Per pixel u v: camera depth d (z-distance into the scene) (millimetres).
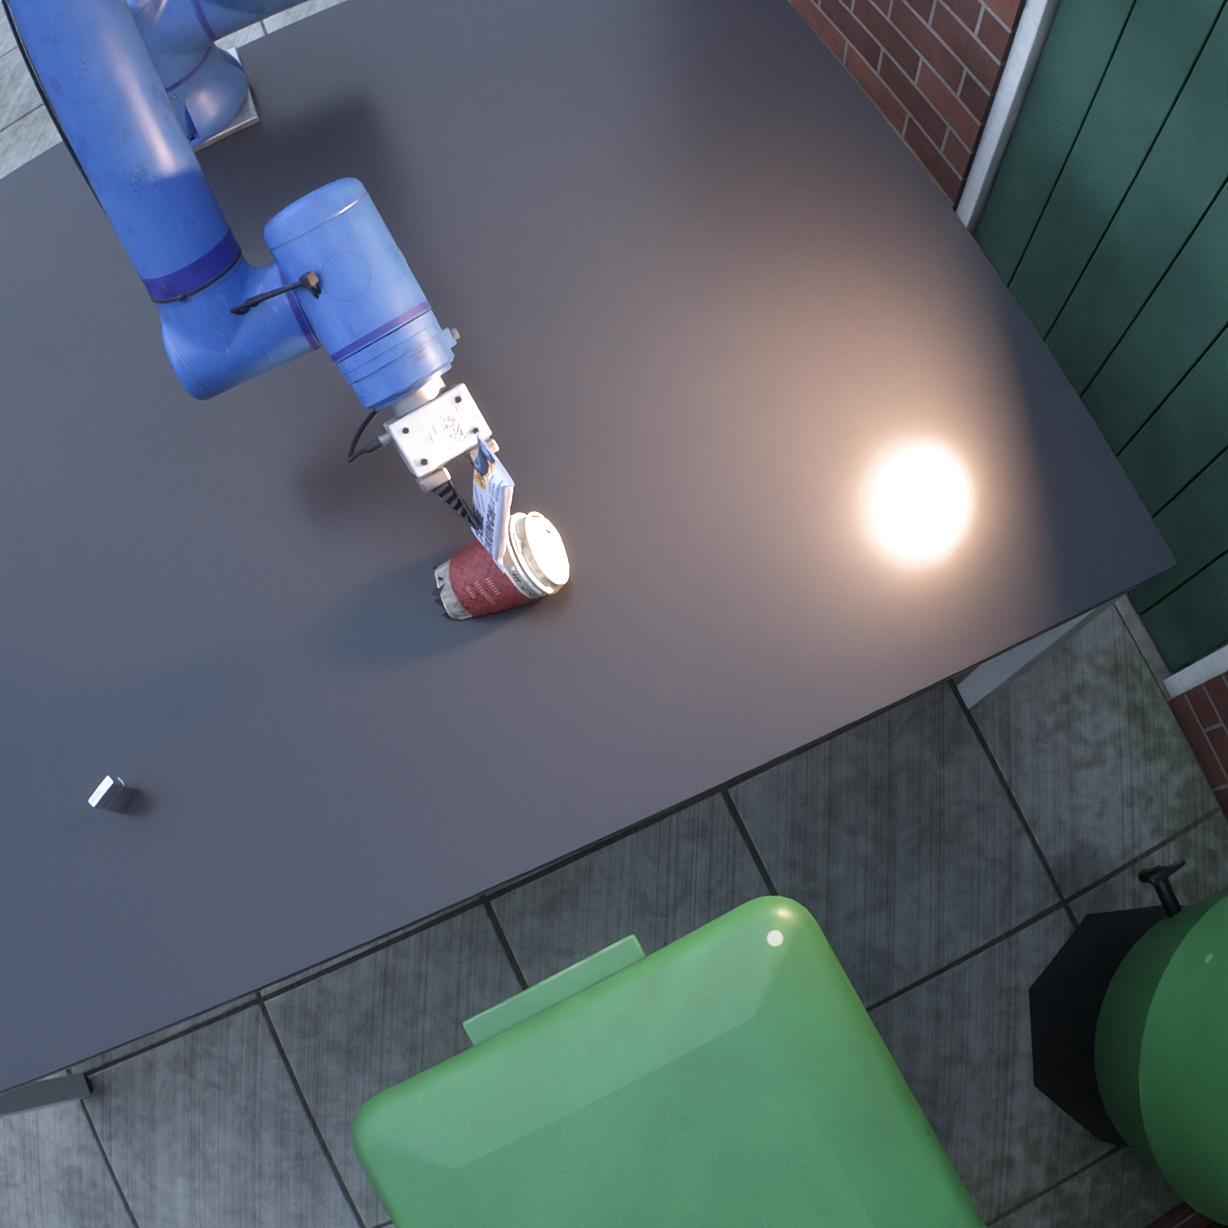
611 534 1098
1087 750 1806
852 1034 877
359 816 1034
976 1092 1672
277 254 807
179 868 1024
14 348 1182
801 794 1799
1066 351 1680
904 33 1559
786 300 1161
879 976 1724
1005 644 1063
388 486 1116
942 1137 1656
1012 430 1119
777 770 1810
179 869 1023
